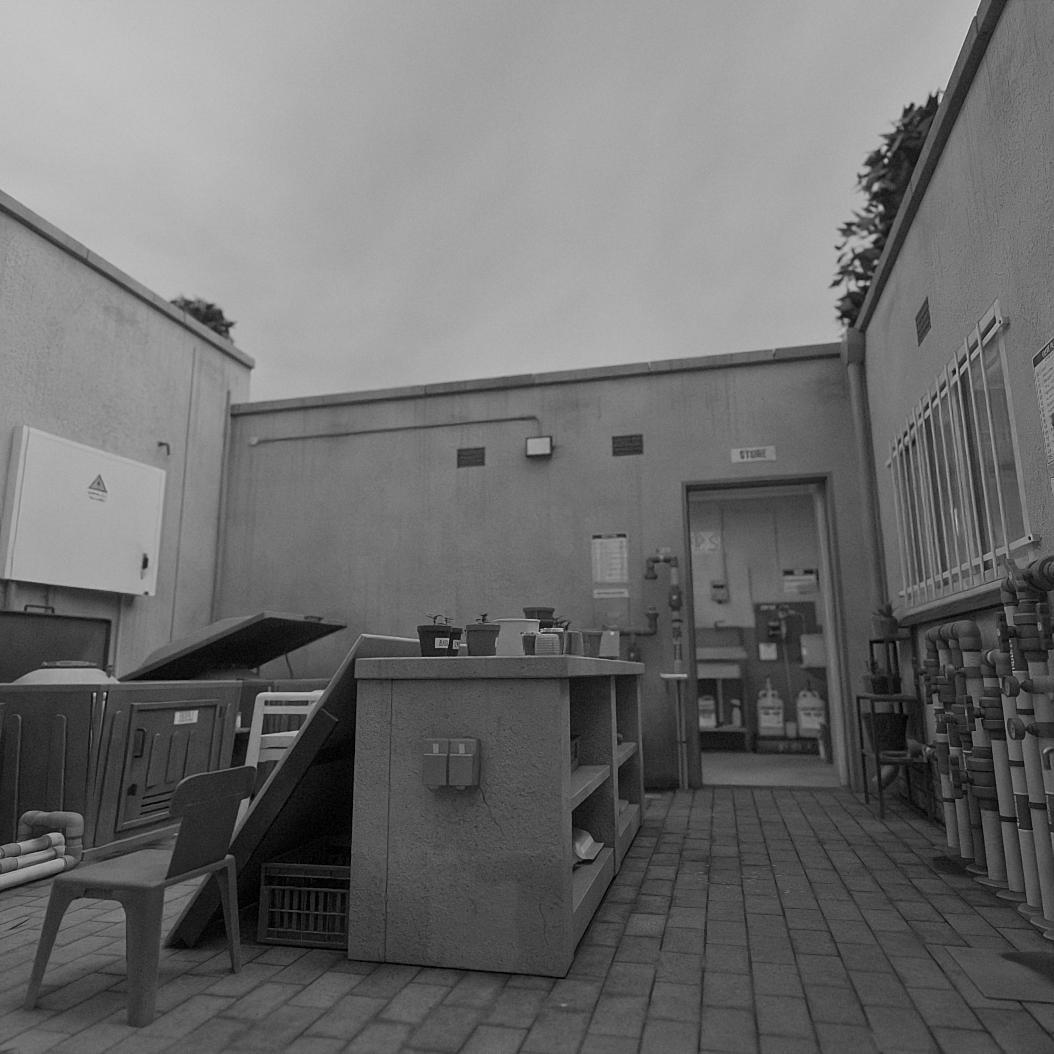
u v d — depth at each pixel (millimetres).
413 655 2565
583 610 5360
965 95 2875
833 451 5159
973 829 2898
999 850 2708
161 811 3631
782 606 7717
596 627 5315
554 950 1914
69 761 3266
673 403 5488
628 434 5524
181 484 5716
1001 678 2522
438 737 2088
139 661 5205
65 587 4646
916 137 7993
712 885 2708
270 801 2138
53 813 3046
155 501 5221
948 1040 1564
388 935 2019
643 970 1944
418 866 2034
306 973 1945
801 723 7002
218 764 4037
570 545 5471
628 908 2454
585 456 5570
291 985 1871
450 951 1973
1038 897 2373
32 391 4494
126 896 1744
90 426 4902
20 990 1854
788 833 3570
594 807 2905
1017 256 2496
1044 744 2225
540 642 2330
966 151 2906
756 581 7837
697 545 8044
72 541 4590
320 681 4984
